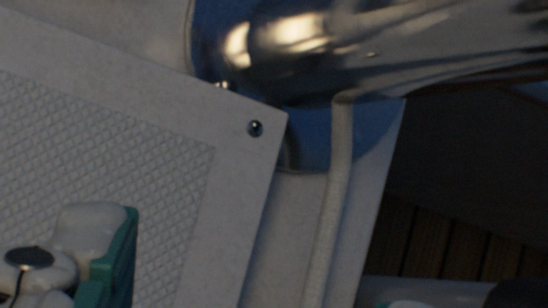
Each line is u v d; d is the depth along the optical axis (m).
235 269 0.655
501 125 1.208
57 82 0.623
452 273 1.706
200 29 0.691
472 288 0.670
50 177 0.619
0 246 0.608
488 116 1.191
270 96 0.706
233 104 0.657
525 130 1.202
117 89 0.634
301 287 0.718
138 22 0.687
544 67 0.532
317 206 0.723
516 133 1.220
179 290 0.643
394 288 0.723
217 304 0.651
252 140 0.661
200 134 0.650
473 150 1.325
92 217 0.253
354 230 0.732
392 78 0.612
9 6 0.660
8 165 0.611
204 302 0.648
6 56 0.614
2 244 0.609
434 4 0.563
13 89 0.613
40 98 0.618
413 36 0.579
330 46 0.635
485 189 1.481
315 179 0.723
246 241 0.658
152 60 0.689
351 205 0.732
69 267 0.235
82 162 0.625
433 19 0.564
